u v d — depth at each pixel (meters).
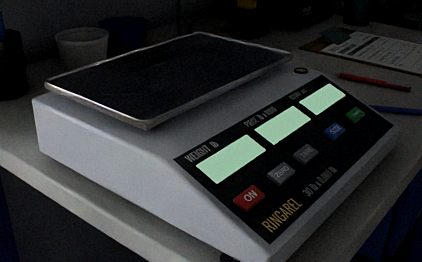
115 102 0.516
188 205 0.444
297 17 1.152
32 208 1.074
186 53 0.668
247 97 0.579
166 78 0.581
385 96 0.816
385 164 0.613
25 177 0.617
